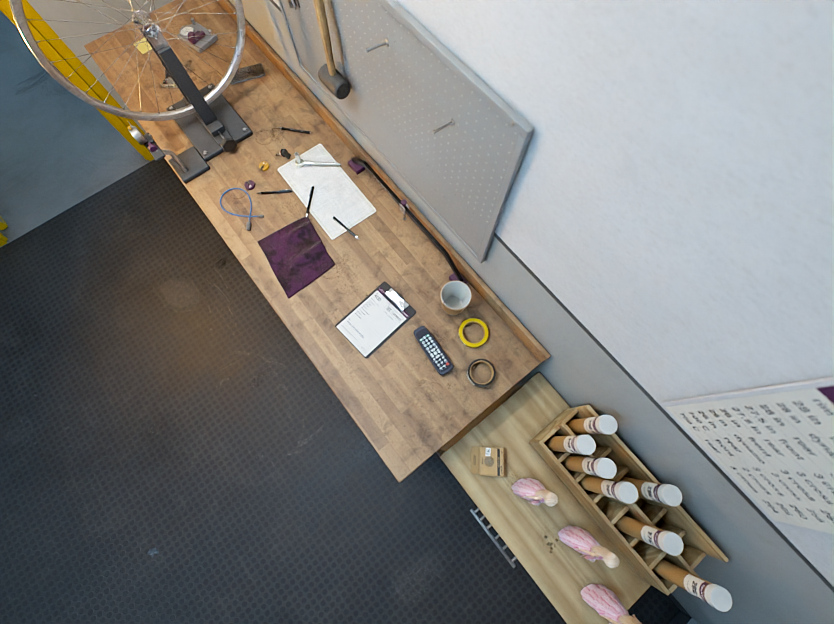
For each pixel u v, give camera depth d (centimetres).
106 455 208.9
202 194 152.2
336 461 208.0
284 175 154.3
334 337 135.3
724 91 44.0
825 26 34.8
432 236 135.0
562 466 122.9
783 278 51.4
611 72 53.2
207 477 205.7
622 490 101.6
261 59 172.5
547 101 65.0
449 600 189.3
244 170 155.4
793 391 59.6
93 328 229.6
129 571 193.0
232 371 222.1
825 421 58.3
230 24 178.7
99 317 231.6
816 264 47.2
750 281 55.4
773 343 58.6
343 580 191.8
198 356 224.7
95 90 214.9
